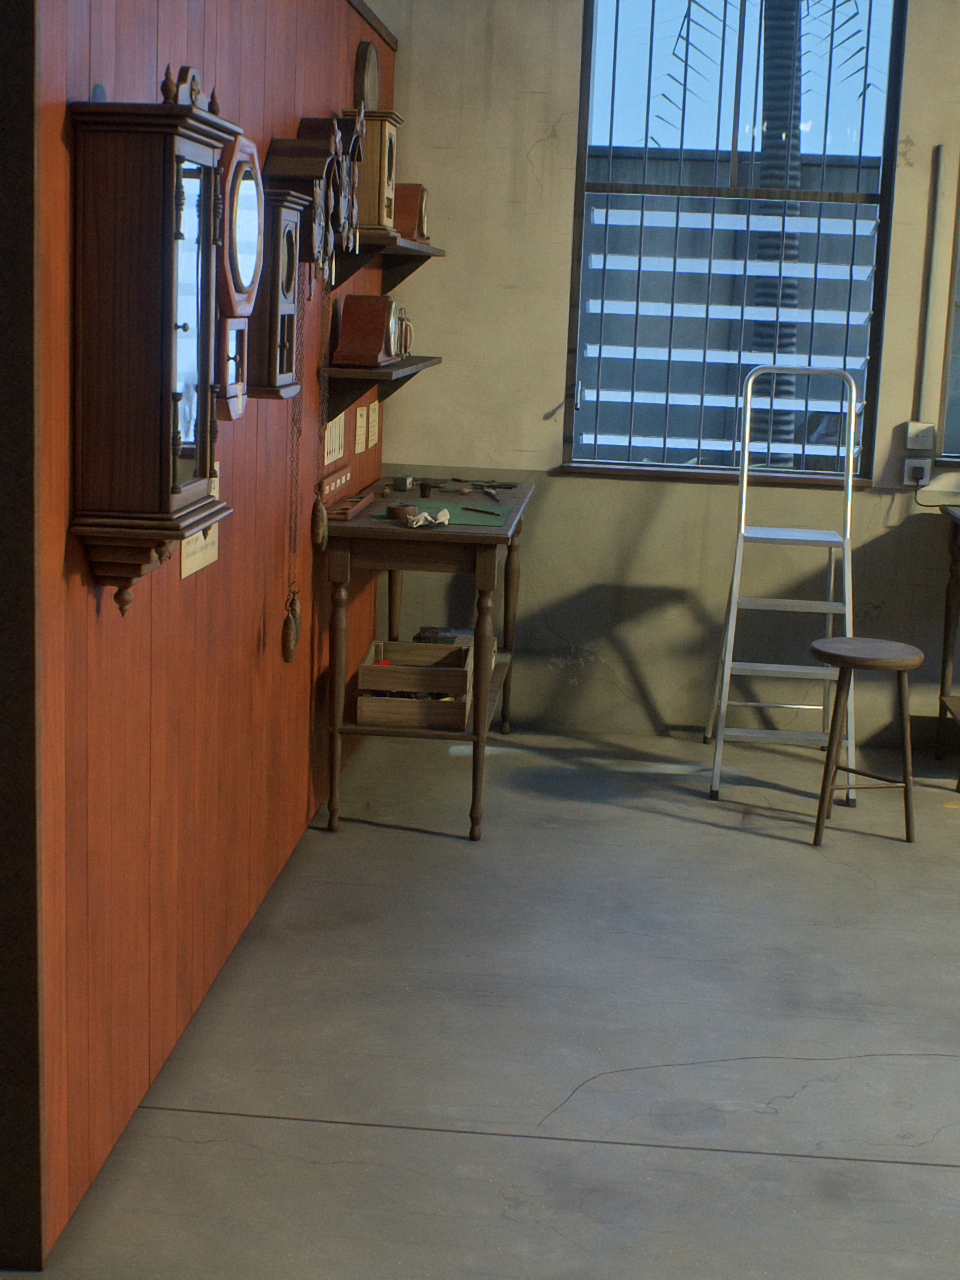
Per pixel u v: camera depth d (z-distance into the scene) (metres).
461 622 6.203
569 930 4.265
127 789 3.057
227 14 3.464
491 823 5.106
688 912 4.424
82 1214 2.863
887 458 5.984
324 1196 2.958
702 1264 2.792
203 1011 3.696
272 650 4.317
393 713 4.927
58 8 2.457
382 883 4.548
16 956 2.598
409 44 5.865
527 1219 2.911
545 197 5.919
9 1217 2.677
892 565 6.048
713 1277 2.755
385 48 5.659
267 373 3.553
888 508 6.014
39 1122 2.644
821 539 5.520
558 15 5.810
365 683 4.915
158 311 2.601
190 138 2.633
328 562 5.099
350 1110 3.276
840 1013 3.822
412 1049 3.554
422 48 5.864
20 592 2.497
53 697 2.619
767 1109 3.348
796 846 5.003
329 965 3.980
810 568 6.072
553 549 6.131
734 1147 3.191
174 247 2.584
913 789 5.650
